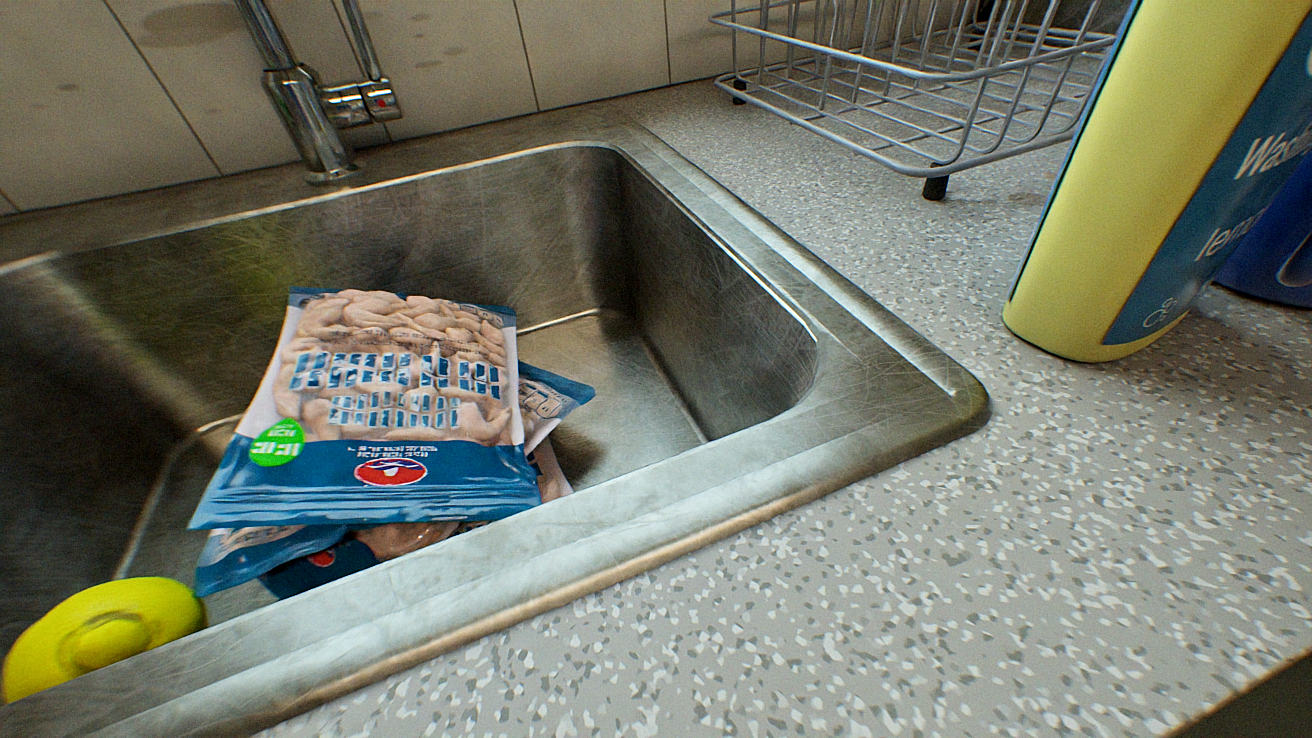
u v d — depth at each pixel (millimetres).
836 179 370
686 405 455
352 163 453
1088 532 163
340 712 144
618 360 512
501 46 510
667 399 467
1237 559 154
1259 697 886
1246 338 219
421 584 167
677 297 409
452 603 160
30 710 150
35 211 463
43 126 432
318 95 416
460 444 323
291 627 161
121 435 432
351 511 277
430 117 523
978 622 147
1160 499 169
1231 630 140
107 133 447
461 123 536
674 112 518
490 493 314
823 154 406
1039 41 279
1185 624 142
